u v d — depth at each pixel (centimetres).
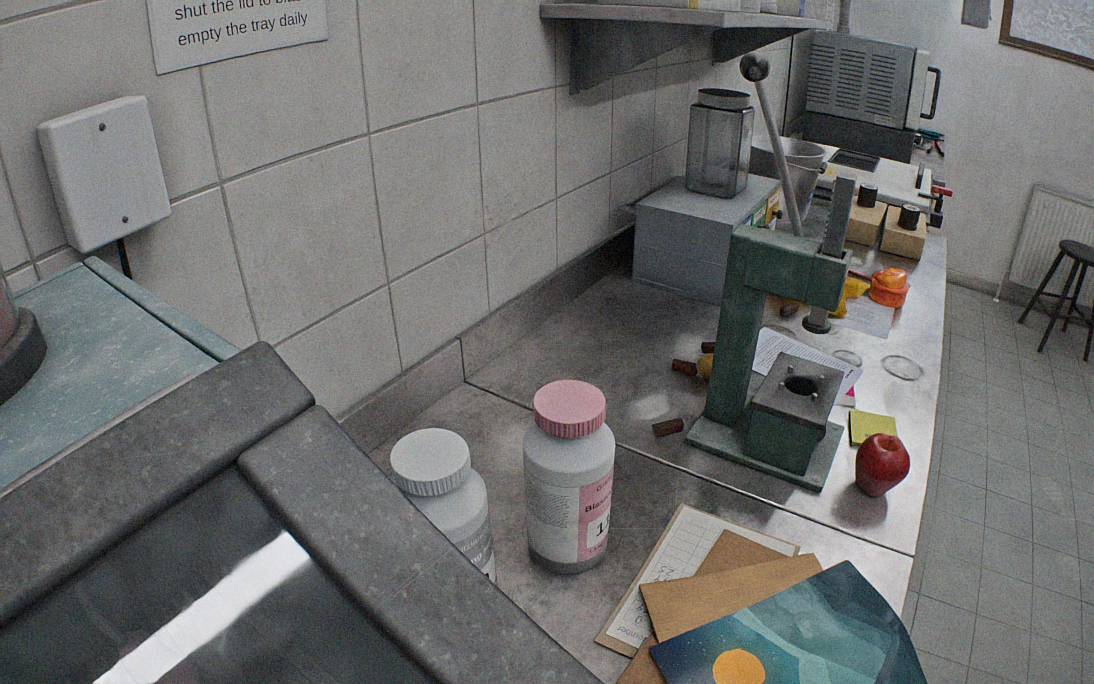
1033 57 242.8
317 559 18.0
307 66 57.2
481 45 78.0
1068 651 123.3
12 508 13.6
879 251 143.7
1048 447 199.0
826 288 67.1
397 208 75.3
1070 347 263.7
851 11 292.1
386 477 20.6
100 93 40.1
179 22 43.5
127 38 40.2
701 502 74.3
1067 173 258.0
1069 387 232.9
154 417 17.7
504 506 74.4
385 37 64.3
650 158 134.1
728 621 57.2
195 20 44.8
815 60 222.1
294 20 53.5
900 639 54.8
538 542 63.9
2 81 32.4
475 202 88.0
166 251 50.6
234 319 59.6
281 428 19.8
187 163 49.7
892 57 203.3
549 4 84.3
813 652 53.8
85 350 23.9
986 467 193.4
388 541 19.1
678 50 130.5
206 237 54.0
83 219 38.6
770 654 53.8
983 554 159.7
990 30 250.9
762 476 77.8
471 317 95.8
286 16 52.5
